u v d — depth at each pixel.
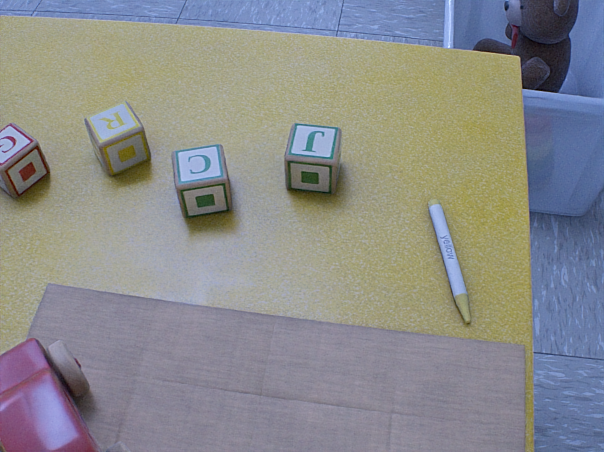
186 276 0.448
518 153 0.508
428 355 0.409
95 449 0.321
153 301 0.433
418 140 0.516
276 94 0.547
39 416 0.323
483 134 0.520
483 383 0.398
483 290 0.439
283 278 0.446
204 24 1.318
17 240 0.466
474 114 0.532
